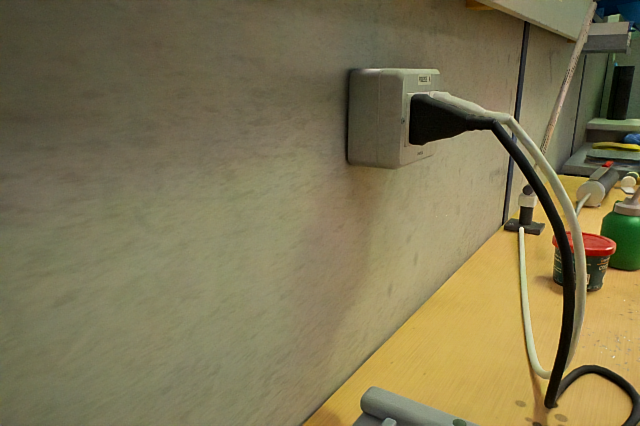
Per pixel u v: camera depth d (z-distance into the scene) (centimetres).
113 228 25.6
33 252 22.3
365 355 55.3
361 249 50.3
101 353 26.1
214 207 31.5
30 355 22.9
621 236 79.2
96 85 23.6
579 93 182.7
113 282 26.1
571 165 160.7
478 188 84.5
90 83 23.3
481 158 83.1
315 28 37.7
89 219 24.3
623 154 164.4
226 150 31.6
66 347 24.4
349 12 41.4
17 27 20.3
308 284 42.7
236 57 31.1
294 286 40.9
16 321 22.1
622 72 222.0
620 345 58.2
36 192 22.0
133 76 25.2
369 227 51.0
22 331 22.4
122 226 26.0
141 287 27.7
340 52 41.2
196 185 29.9
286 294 40.0
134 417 28.7
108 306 26.1
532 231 97.8
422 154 46.2
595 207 118.0
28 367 22.9
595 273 71.4
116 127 24.8
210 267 32.1
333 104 41.5
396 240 57.6
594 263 70.8
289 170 37.7
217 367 34.2
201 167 30.1
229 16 30.0
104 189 24.8
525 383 51.0
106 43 23.7
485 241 94.8
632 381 51.4
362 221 49.5
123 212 25.9
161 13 26.0
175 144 28.1
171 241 29.0
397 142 41.5
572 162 165.8
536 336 60.2
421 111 41.1
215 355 33.9
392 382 51.2
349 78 42.4
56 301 23.6
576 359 55.3
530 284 74.9
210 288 32.4
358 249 49.7
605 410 47.0
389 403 37.7
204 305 32.2
